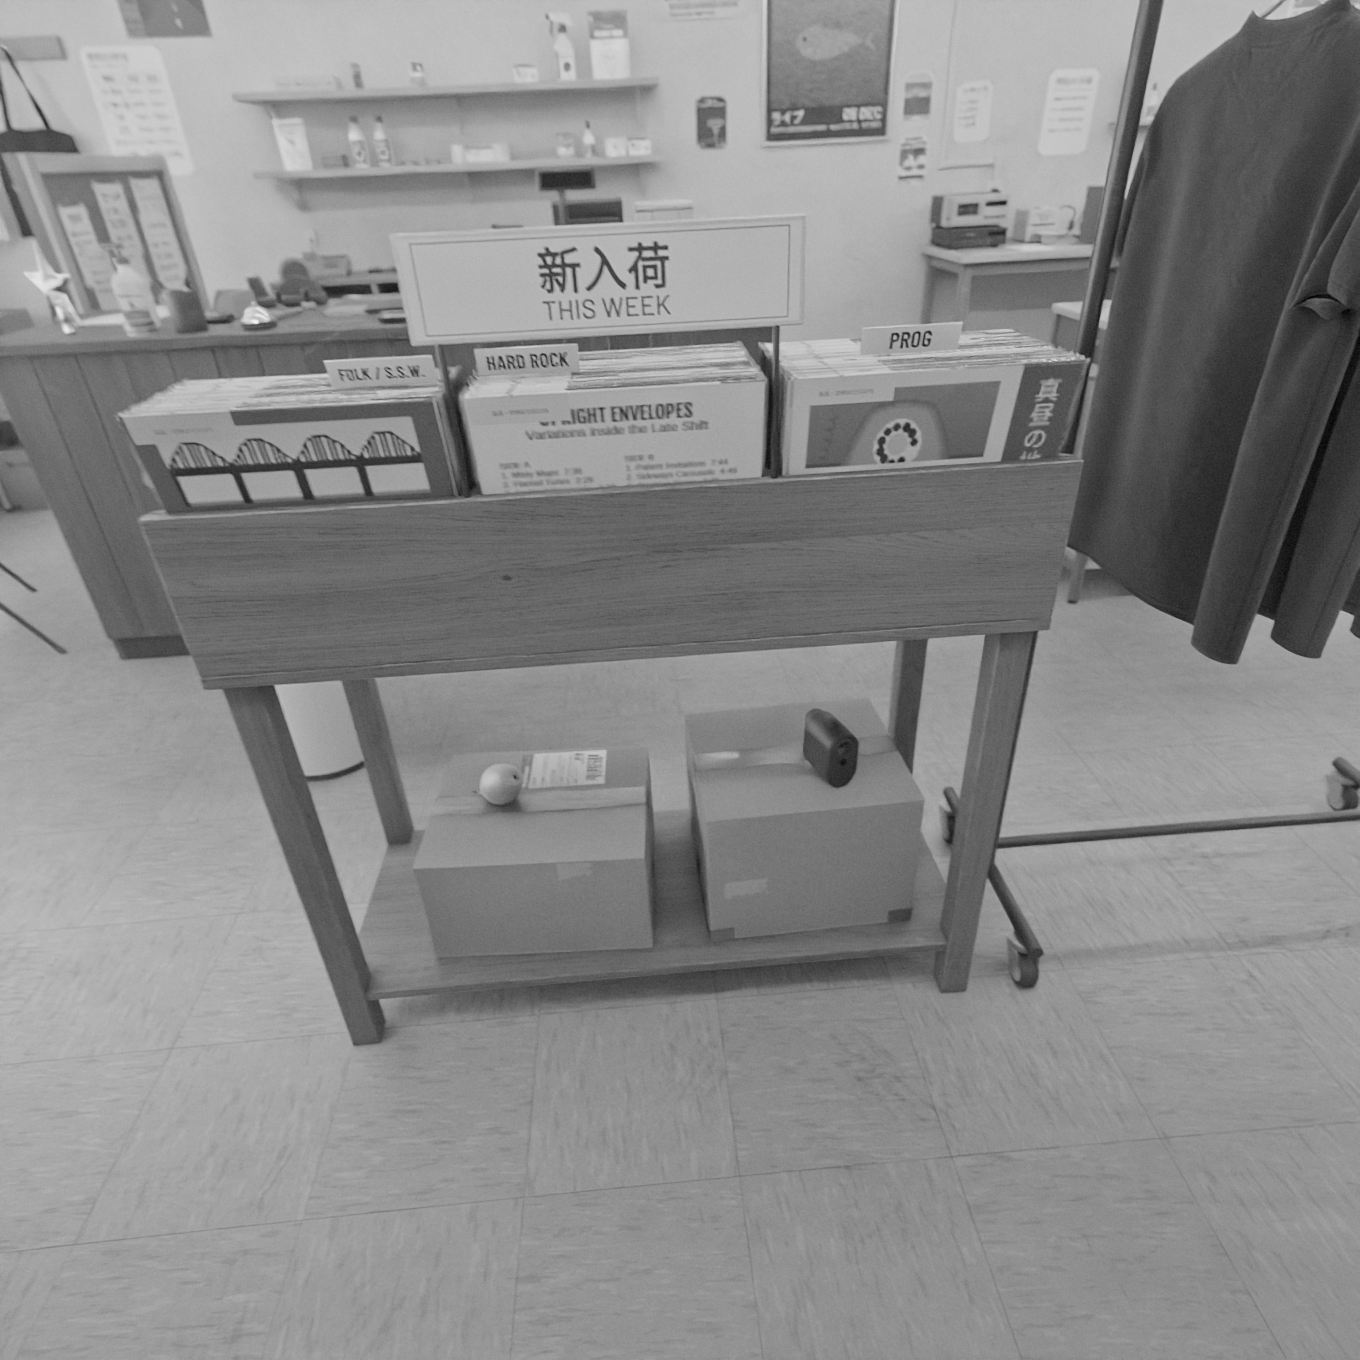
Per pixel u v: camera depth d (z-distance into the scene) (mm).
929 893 1521
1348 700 2189
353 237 3752
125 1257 1180
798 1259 1139
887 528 1016
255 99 3299
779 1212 1190
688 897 1537
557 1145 1283
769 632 1076
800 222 850
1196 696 2232
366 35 3407
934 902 1503
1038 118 3710
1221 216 1088
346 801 2005
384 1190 1239
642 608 1046
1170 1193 1193
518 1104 1341
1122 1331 1060
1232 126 1059
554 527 986
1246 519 1084
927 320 4016
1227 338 1097
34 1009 1539
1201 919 1601
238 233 3716
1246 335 1078
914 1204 1192
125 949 1648
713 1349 1059
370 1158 1279
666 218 2257
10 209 3620
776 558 1025
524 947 1434
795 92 3592
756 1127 1294
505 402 909
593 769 1535
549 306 872
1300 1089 1314
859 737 1483
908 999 1476
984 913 1633
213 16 3349
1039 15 3530
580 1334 1078
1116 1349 1044
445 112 3549
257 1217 1216
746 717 1551
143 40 3371
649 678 2423
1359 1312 1069
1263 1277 1104
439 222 3745
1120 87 3676
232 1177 1265
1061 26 3554
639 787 1486
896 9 3471
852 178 3772
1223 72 1068
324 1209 1220
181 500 957
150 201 3117
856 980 1514
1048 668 2380
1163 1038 1395
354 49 3427
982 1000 1469
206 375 2232
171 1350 1085
